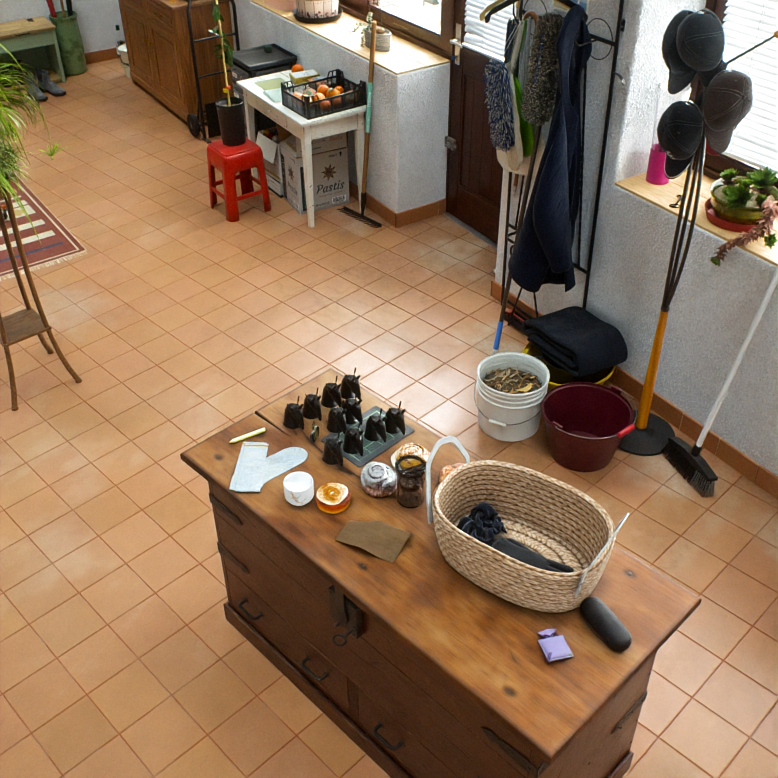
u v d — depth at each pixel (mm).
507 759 2217
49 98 7508
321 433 2856
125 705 2986
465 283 5053
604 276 4131
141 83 7538
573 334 4062
